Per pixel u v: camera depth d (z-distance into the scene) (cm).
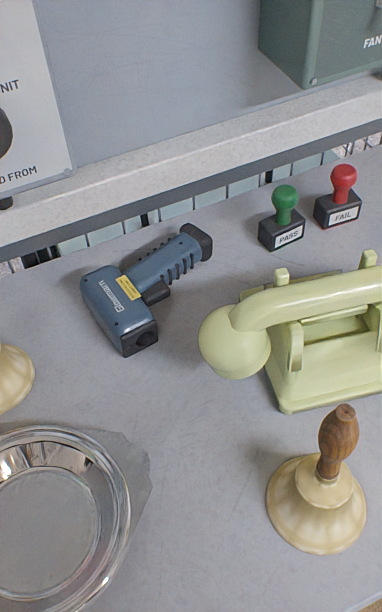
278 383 53.7
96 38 51.9
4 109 44.5
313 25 49.7
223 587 45.1
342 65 54.0
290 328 48.6
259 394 55.4
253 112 65.0
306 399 53.1
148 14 52.3
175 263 62.4
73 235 66.6
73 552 47.3
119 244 68.9
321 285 48.5
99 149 60.3
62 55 51.7
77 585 44.3
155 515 48.9
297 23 51.2
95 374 57.8
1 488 50.9
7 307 63.8
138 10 51.7
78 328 61.5
